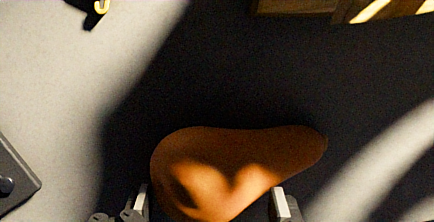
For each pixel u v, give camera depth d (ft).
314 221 0.956
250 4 0.785
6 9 0.877
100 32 0.867
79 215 1.042
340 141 0.877
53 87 0.926
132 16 0.845
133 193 0.880
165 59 0.868
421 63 0.810
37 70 0.917
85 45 0.881
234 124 0.898
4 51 0.911
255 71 0.849
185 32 0.842
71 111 0.941
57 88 0.925
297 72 0.837
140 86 0.897
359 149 0.878
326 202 0.934
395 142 0.865
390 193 0.907
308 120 0.870
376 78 0.823
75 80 0.913
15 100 0.951
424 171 0.882
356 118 0.855
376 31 0.795
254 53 0.836
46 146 0.983
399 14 0.472
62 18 0.867
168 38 0.851
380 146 0.871
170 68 0.874
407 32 0.793
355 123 0.859
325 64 0.824
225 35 0.832
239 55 0.842
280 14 0.779
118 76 0.896
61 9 0.860
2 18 0.885
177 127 0.920
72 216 1.046
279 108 0.870
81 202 1.027
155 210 1.006
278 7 0.687
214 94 0.880
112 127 0.941
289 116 0.873
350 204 0.928
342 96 0.842
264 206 0.960
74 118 0.946
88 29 0.868
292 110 0.868
